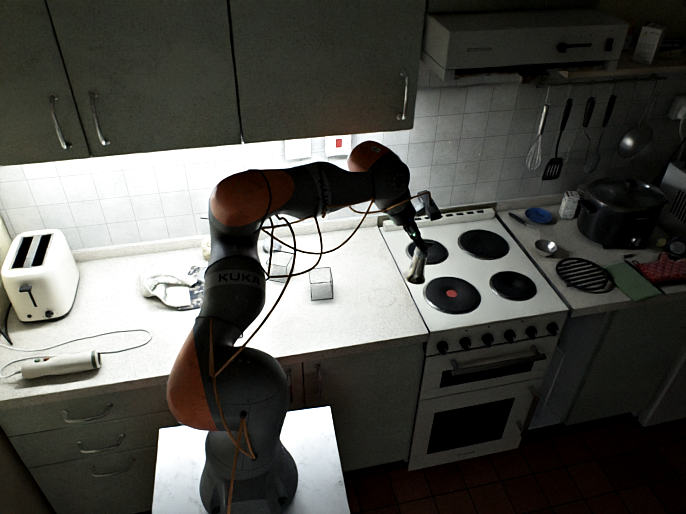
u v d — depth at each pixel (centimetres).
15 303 167.0
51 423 162.1
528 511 219.3
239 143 151.5
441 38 135.5
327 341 169.0
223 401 104.3
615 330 198.5
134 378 156.4
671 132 224.4
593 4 149.8
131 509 198.7
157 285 185.0
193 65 136.0
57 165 175.1
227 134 149.1
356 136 193.1
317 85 146.4
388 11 138.7
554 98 201.8
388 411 197.1
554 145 215.0
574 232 217.3
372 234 214.1
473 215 221.9
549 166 220.8
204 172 188.4
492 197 224.0
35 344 166.0
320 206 133.7
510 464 235.8
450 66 135.7
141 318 175.6
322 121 153.1
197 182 190.1
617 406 233.6
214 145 150.2
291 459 135.3
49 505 189.4
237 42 135.1
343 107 152.0
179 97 140.1
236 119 147.1
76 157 143.4
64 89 132.5
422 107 192.0
